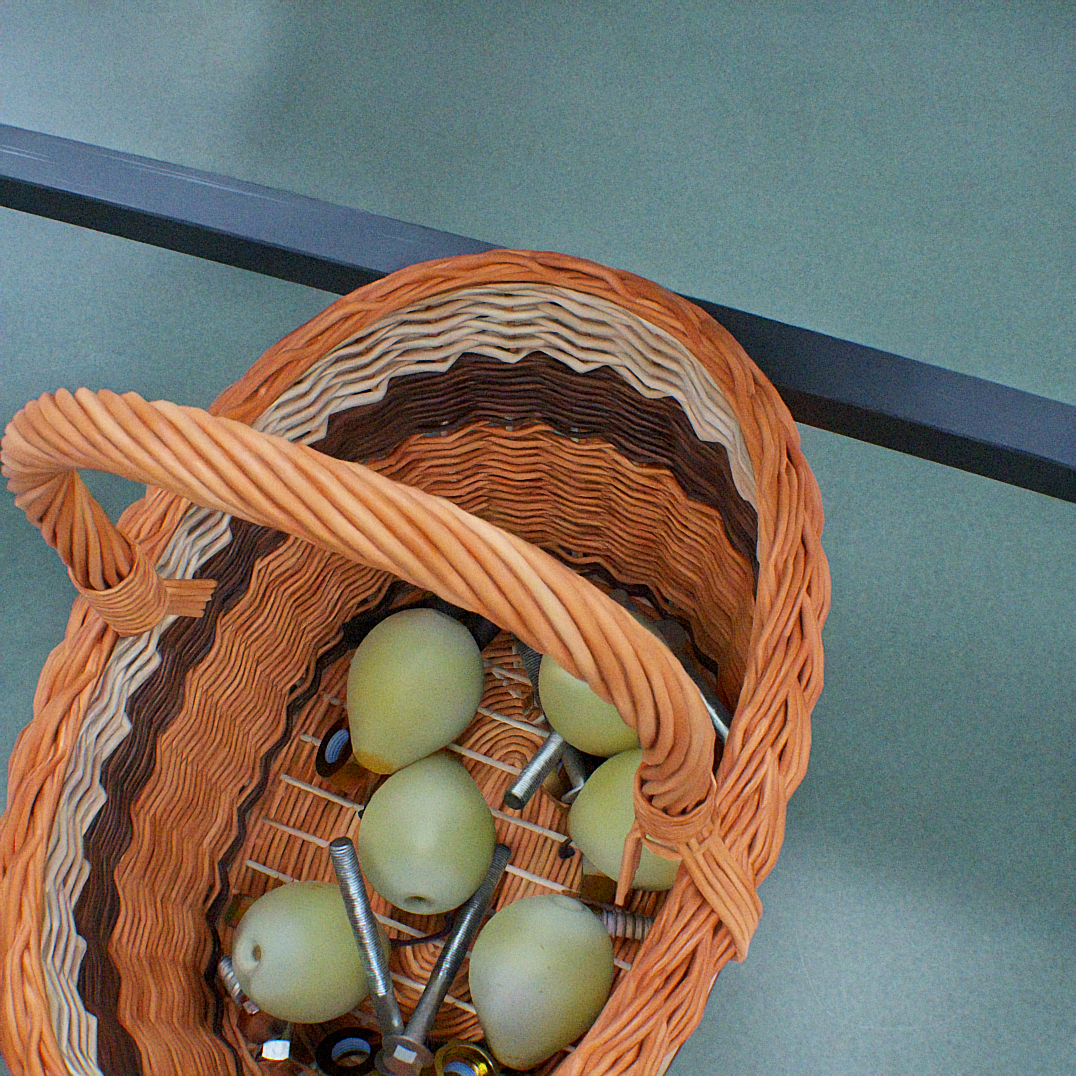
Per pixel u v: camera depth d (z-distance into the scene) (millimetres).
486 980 746
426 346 706
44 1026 553
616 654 406
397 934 832
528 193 1031
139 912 722
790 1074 803
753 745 576
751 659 592
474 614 871
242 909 802
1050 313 972
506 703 876
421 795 788
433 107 1064
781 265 997
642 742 445
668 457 754
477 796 805
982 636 891
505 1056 758
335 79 1080
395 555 378
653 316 654
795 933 833
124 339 1006
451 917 825
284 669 841
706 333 650
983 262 989
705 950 551
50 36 1117
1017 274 985
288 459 381
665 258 1004
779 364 723
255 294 1013
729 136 1040
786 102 1048
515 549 388
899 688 882
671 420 725
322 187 1043
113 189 787
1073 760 859
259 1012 773
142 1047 679
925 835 849
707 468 724
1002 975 816
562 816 848
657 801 504
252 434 382
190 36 1106
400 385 733
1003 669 883
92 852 664
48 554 949
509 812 852
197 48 1101
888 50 1062
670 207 1020
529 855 841
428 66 1079
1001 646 888
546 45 1080
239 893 817
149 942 738
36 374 1000
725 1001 821
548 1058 799
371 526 375
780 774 585
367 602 882
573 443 784
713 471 723
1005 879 836
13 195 811
